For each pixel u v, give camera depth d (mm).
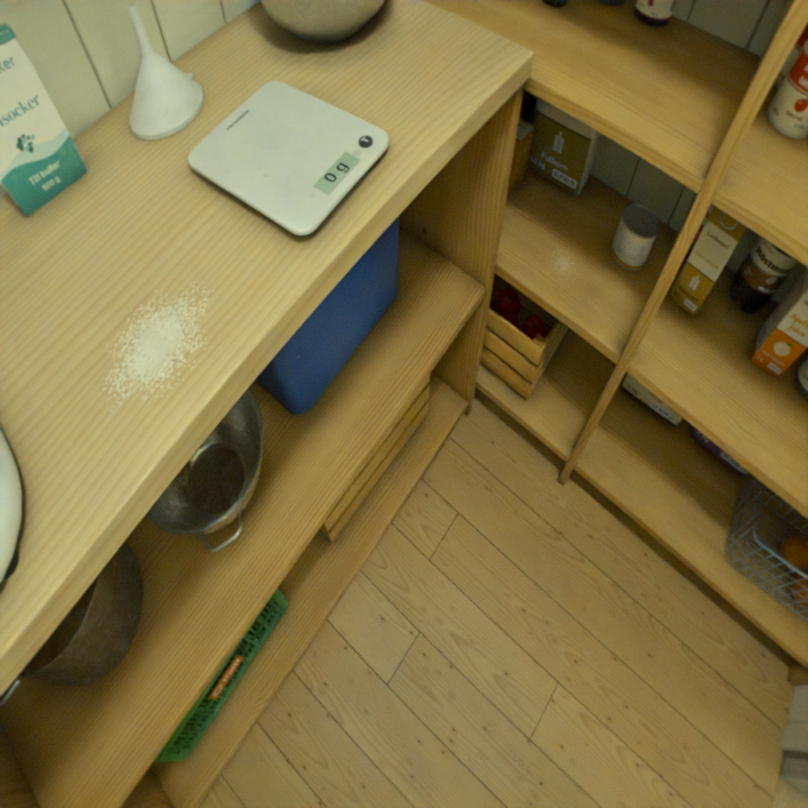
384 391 950
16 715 703
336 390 953
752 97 517
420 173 572
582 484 1352
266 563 814
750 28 757
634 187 1100
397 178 554
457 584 1248
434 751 1082
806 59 607
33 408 437
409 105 617
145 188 567
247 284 492
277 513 851
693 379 903
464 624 1205
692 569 1134
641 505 1194
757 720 1068
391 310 1031
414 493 1355
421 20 719
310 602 1175
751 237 958
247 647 1051
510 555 1275
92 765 675
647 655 1150
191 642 758
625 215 978
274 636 1140
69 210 558
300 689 1145
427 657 1174
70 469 409
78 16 569
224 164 549
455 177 922
